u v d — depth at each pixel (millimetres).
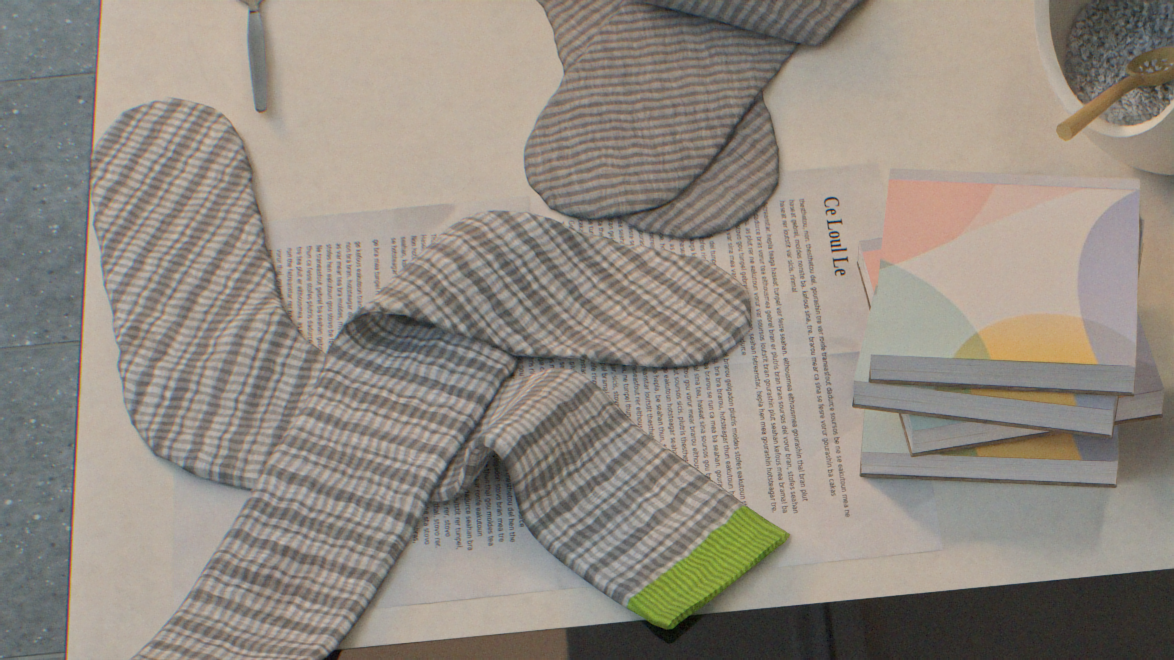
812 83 1373
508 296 1278
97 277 1300
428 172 1338
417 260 1278
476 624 1199
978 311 1208
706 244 1316
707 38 1378
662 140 1342
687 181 1328
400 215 1323
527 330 1275
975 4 1405
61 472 2386
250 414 1252
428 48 1382
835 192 1335
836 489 1241
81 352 1276
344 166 1339
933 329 1201
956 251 1228
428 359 1263
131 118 1348
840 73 1377
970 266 1223
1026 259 1226
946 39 1391
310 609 1195
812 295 1300
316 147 1346
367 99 1363
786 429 1258
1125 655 1191
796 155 1348
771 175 1335
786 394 1269
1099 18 1360
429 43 1384
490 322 1270
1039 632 1196
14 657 2285
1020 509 1237
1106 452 1233
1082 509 1238
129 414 1255
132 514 1227
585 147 1339
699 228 1316
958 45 1389
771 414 1263
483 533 1225
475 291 1273
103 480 1237
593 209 1320
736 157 1341
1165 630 1198
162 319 1279
